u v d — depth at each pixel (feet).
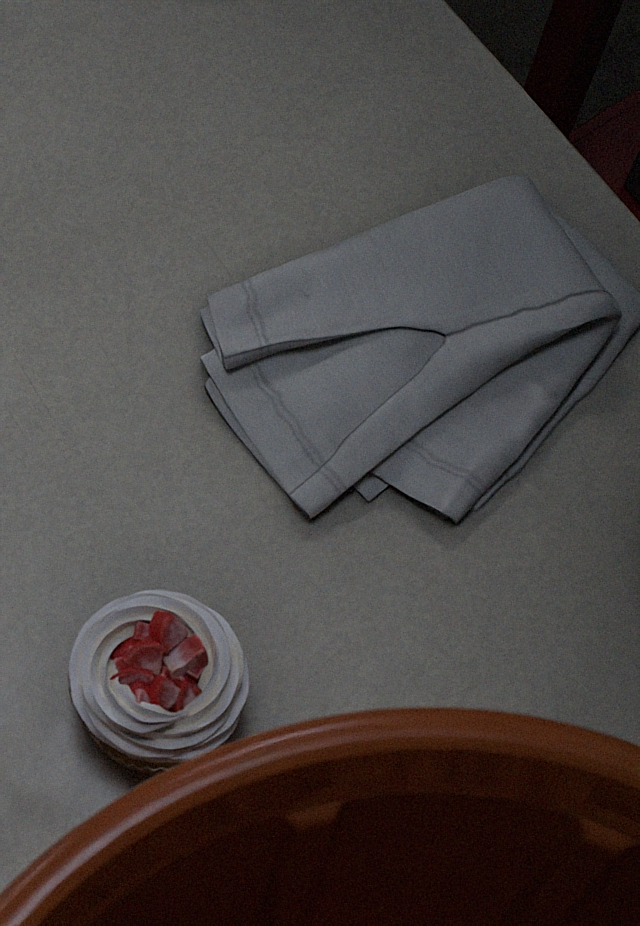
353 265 2.843
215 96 2.985
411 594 2.734
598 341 2.806
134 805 1.744
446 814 1.869
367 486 2.775
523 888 1.998
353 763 1.773
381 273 2.830
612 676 2.696
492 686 2.692
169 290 2.882
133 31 3.023
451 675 2.698
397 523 2.767
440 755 1.771
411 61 3.006
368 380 2.774
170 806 1.743
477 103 2.982
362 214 2.921
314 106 2.980
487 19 5.883
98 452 2.802
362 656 2.707
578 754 1.755
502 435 2.772
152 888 1.837
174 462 2.797
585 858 1.846
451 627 2.719
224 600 2.733
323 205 2.926
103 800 2.646
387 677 2.697
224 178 2.940
